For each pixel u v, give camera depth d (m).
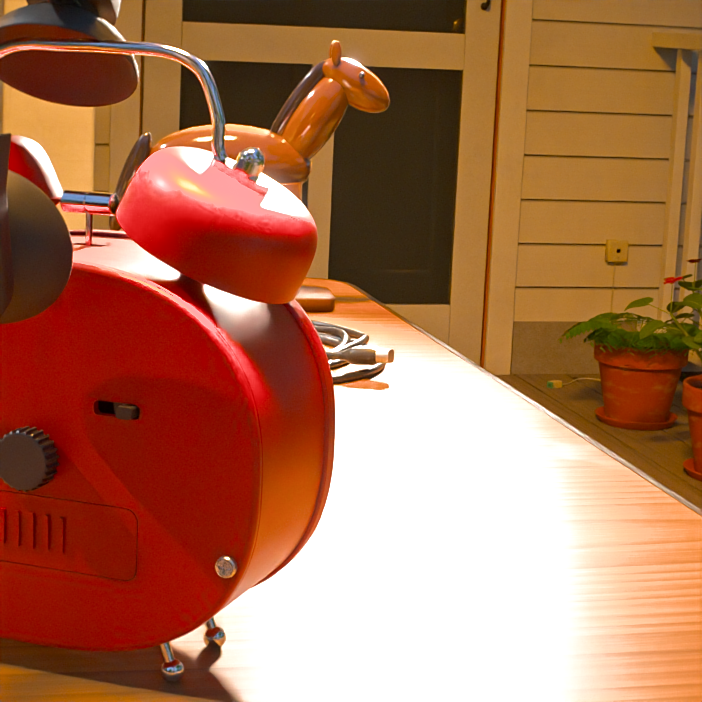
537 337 4.556
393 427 0.702
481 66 4.375
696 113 4.282
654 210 4.572
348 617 0.478
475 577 0.517
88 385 0.407
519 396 0.771
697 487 3.512
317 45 4.260
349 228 4.380
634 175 4.538
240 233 0.397
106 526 0.413
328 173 4.332
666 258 4.462
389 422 0.710
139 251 0.428
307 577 0.510
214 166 0.415
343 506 0.585
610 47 4.451
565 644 0.464
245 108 4.253
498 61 4.392
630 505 0.603
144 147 0.949
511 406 0.750
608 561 0.538
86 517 0.414
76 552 0.416
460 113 4.391
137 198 0.405
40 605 0.422
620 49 4.458
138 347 0.402
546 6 4.386
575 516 0.586
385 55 4.307
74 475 0.413
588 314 4.585
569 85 4.443
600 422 4.051
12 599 0.425
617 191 4.535
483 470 0.641
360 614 0.480
